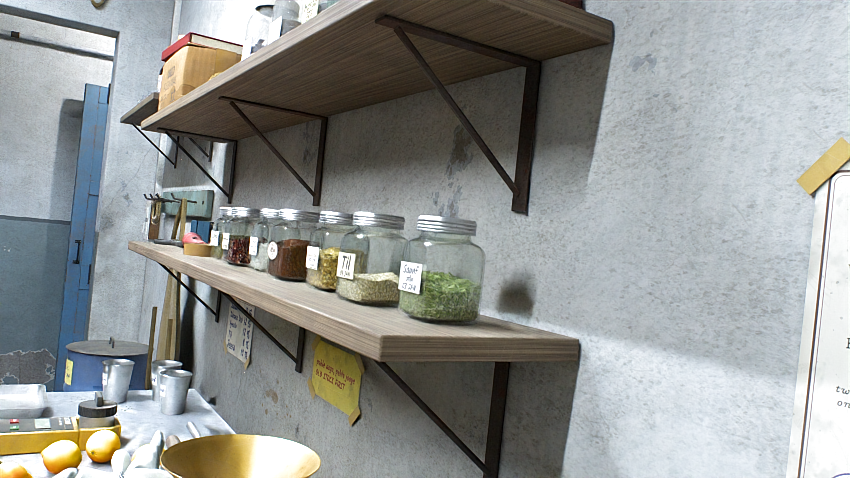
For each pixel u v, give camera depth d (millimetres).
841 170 488
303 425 1297
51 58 3910
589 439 676
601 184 694
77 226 3919
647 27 660
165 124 1686
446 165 947
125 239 2899
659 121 638
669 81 632
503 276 817
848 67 494
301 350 1322
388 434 1017
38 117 3893
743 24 571
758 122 552
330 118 1321
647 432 617
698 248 589
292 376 1368
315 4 975
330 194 1286
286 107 1267
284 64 933
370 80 975
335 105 1195
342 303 795
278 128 1550
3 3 2621
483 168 872
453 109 739
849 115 491
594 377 678
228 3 2107
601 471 658
